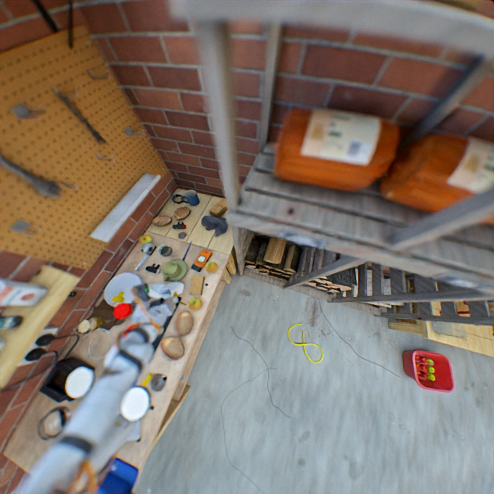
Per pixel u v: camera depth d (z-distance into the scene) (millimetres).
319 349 1410
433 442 1093
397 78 370
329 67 394
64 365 612
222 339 1454
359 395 1253
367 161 350
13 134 373
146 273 863
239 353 1403
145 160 796
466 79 305
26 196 437
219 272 864
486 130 392
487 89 324
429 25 100
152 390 635
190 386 1291
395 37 311
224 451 1111
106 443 454
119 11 389
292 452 1104
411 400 1224
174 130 722
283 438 1142
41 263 536
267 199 488
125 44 462
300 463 1074
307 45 369
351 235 429
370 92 413
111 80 536
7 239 425
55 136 454
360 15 108
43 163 449
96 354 691
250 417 1203
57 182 497
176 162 923
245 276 1722
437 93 368
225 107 222
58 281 512
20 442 542
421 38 108
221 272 864
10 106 350
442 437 1103
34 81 371
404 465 1042
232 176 351
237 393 1273
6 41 308
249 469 1063
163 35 422
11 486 560
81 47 428
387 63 353
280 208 472
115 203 718
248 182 563
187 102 588
